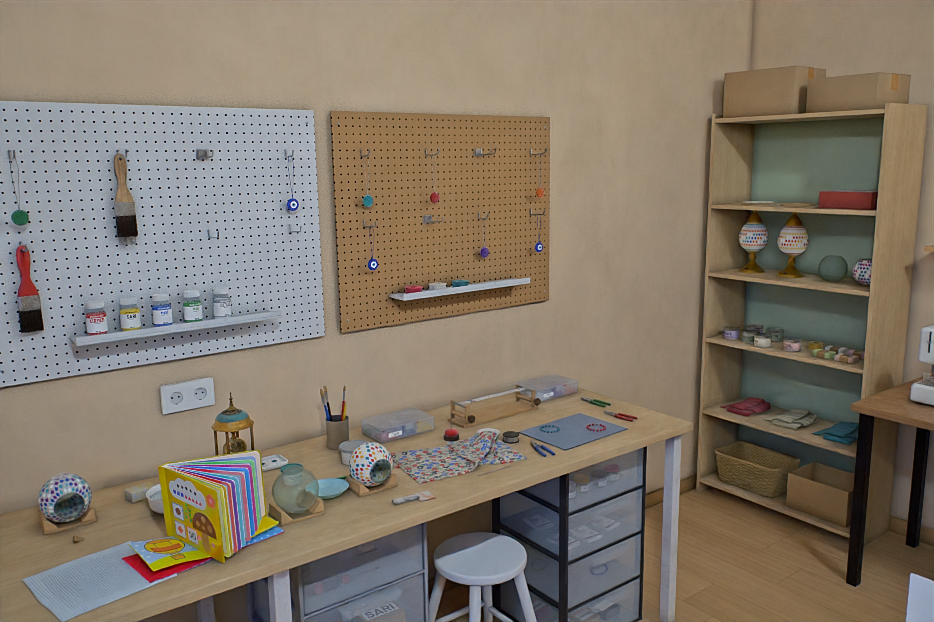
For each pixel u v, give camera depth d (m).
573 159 3.162
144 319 2.216
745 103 3.473
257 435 2.498
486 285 2.826
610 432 2.597
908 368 3.364
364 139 2.555
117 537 1.924
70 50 2.030
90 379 2.172
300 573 1.964
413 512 2.036
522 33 2.914
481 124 2.832
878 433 3.301
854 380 3.531
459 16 2.736
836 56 3.443
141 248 2.184
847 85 3.117
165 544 1.832
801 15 3.546
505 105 2.914
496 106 2.889
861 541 3.029
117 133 2.105
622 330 3.490
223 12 2.250
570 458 2.387
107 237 2.127
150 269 2.206
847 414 3.578
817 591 3.028
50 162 2.019
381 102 2.598
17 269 2.009
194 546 1.832
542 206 3.067
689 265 3.714
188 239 2.258
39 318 2.030
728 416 3.730
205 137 2.247
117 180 2.122
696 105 3.579
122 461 2.256
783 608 2.917
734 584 3.085
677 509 2.762
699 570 3.192
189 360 2.332
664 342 3.682
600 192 3.282
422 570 2.205
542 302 3.170
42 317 2.059
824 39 3.476
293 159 2.417
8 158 1.962
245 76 2.313
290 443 2.573
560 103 3.077
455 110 2.782
